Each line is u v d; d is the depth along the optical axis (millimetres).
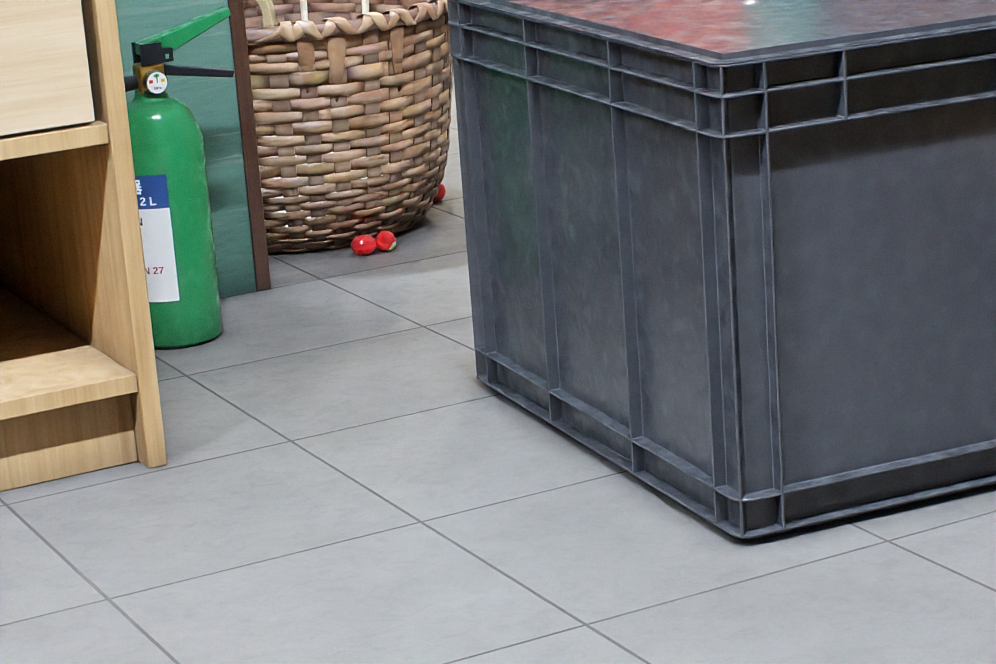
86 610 2009
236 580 2052
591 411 2298
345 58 3087
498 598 1971
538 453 2326
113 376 2339
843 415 2062
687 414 2116
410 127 3187
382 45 3110
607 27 2128
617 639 1871
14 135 2244
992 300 2098
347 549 2106
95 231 2373
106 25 2247
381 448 2375
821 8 2177
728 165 1956
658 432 2179
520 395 2476
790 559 2009
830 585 1947
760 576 1977
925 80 2019
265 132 3110
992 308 2100
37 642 1948
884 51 1996
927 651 1807
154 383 2346
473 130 2454
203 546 2139
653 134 2082
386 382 2596
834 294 2031
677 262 2082
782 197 1988
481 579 2014
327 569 2062
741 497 2030
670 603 1934
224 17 2768
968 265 2079
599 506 2168
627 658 1834
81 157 2368
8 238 2670
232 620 1965
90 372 2359
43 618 1998
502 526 2135
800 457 2055
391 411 2492
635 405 2200
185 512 2231
